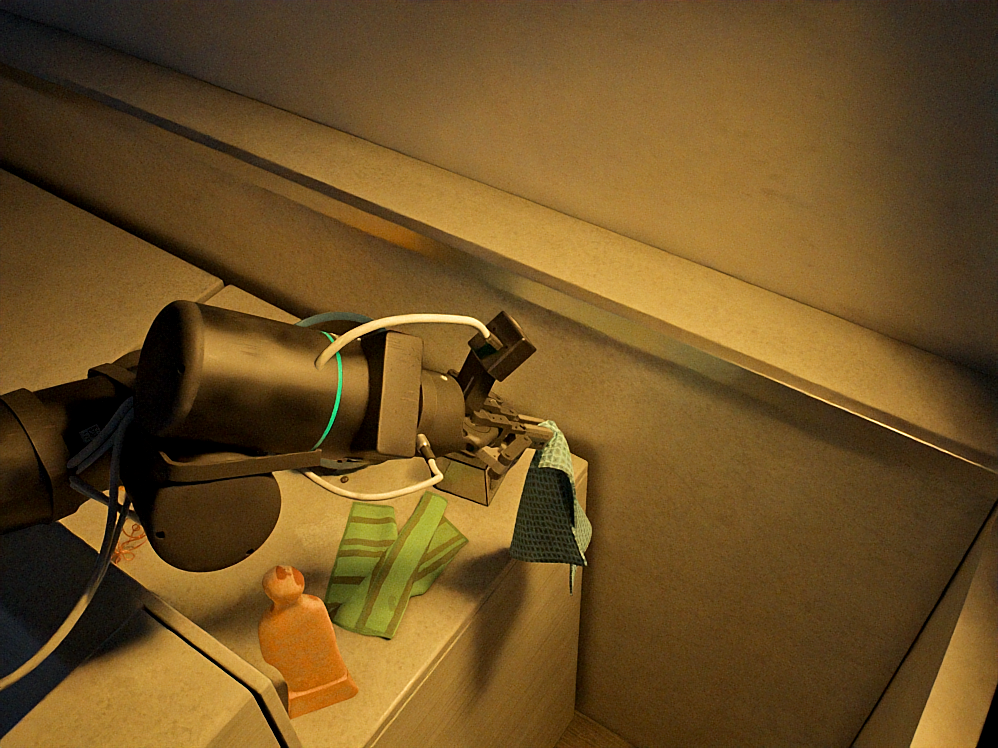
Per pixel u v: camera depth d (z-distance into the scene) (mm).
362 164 1277
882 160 896
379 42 1190
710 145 1000
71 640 769
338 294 1370
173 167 1422
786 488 1068
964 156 846
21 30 1624
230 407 623
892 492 976
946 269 927
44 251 1570
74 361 1373
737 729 1491
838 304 1031
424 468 1220
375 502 1181
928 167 873
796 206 985
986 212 866
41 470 671
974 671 731
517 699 1388
